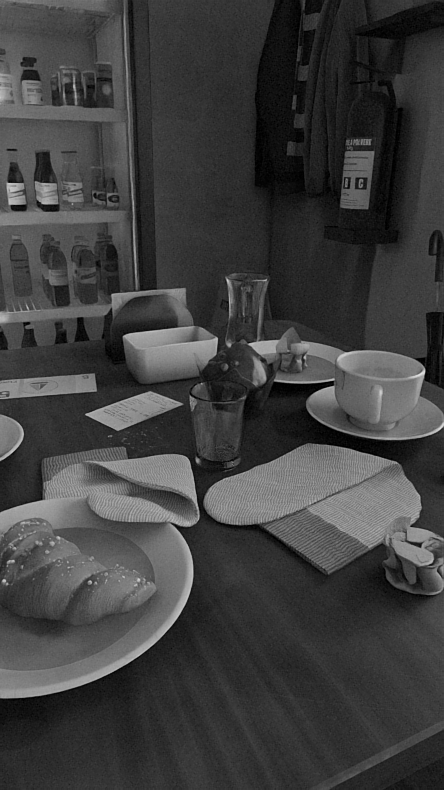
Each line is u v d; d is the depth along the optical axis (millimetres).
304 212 2350
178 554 356
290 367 710
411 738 262
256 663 299
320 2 1928
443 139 1617
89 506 389
